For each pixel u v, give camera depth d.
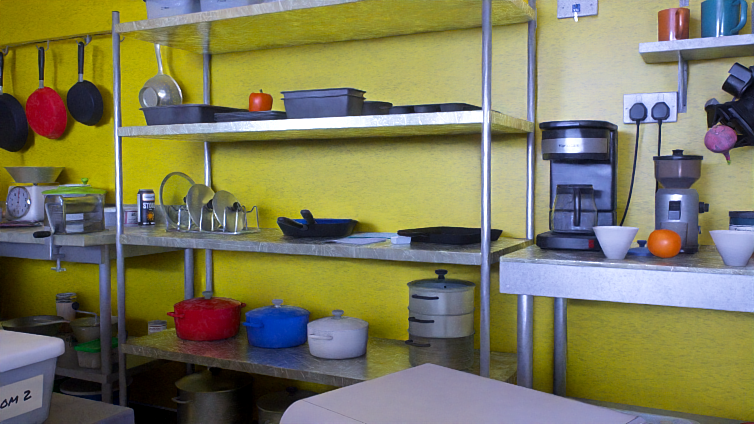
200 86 2.824
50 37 3.214
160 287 2.971
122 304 2.403
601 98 2.118
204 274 2.858
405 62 2.408
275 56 2.652
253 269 2.743
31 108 3.124
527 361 1.744
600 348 2.151
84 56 3.119
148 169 2.973
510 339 2.281
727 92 1.807
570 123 1.812
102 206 2.525
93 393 2.705
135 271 3.034
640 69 2.064
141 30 2.312
